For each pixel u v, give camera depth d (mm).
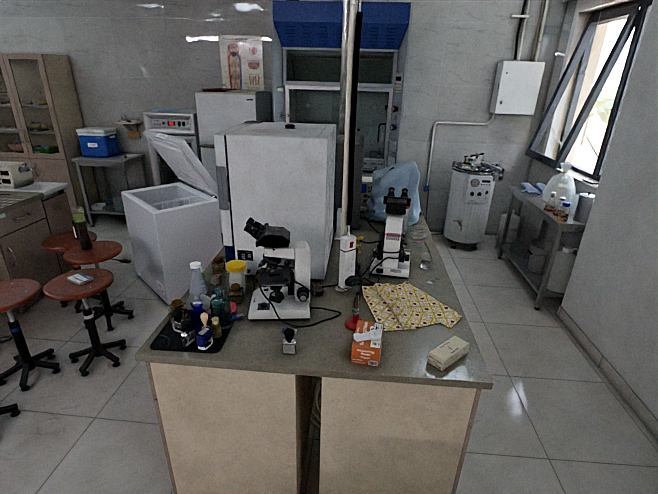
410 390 1282
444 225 4446
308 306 1520
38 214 3028
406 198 1863
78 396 2233
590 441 2036
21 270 2898
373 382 1281
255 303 1542
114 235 4445
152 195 3404
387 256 1825
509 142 4323
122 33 4208
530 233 4313
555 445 2010
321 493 1530
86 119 4623
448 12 3877
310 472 1845
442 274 1919
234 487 1562
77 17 4180
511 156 4381
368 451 1413
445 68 4082
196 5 4041
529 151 3971
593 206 2754
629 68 3008
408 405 1308
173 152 3004
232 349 1356
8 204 2736
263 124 1902
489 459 1929
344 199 1587
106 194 4903
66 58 4309
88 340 2703
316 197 1628
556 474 1859
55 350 2595
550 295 3145
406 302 1653
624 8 3042
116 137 4556
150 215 2861
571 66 3641
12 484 1739
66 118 4370
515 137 4296
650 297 2169
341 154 2255
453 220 4098
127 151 4739
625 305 2368
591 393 2356
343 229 1639
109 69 4371
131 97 4476
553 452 1972
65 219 3319
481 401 2281
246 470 1513
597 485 1809
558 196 3212
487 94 4147
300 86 3599
